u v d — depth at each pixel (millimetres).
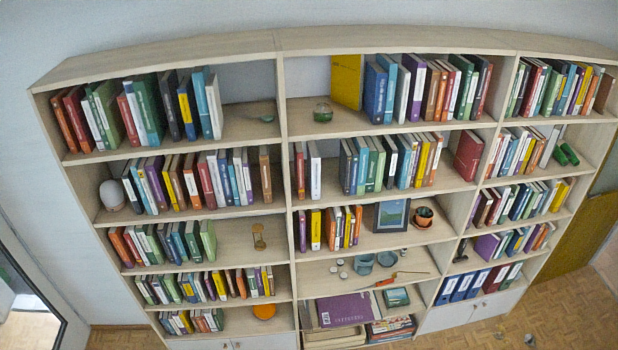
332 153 1511
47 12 995
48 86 865
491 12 1200
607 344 1864
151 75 1015
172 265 1437
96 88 965
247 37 1059
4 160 1323
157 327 1723
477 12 1198
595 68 1111
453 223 1559
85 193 1179
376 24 1178
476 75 1052
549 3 1178
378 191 1315
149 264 1427
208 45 1008
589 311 2131
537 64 1074
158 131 1063
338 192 1325
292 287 1598
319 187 1263
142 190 1176
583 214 1928
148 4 1058
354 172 1243
